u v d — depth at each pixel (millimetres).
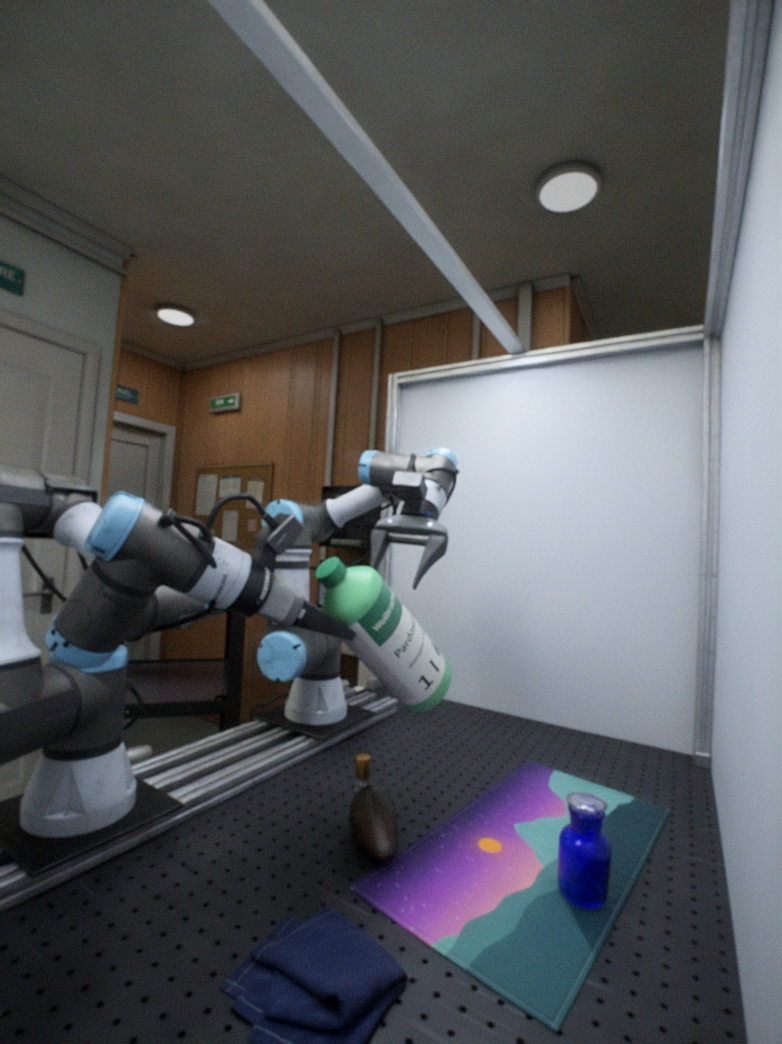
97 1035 347
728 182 553
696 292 2275
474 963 436
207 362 3551
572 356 1098
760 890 367
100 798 557
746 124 474
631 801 752
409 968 430
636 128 1406
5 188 1759
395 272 2278
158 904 487
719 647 833
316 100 514
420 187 1715
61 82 1337
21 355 1845
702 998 405
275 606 478
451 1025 376
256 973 412
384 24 1155
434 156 1569
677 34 1125
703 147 1452
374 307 2633
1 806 578
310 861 574
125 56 1257
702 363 984
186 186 1761
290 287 2465
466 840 631
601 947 460
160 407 3543
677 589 982
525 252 2062
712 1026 378
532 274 2226
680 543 985
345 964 409
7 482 498
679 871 583
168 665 2221
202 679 2037
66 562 2012
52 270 1926
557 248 2019
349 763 845
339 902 509
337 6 1117
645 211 1758
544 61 1224
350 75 1297
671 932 483
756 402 492
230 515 3300
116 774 582
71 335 2001
